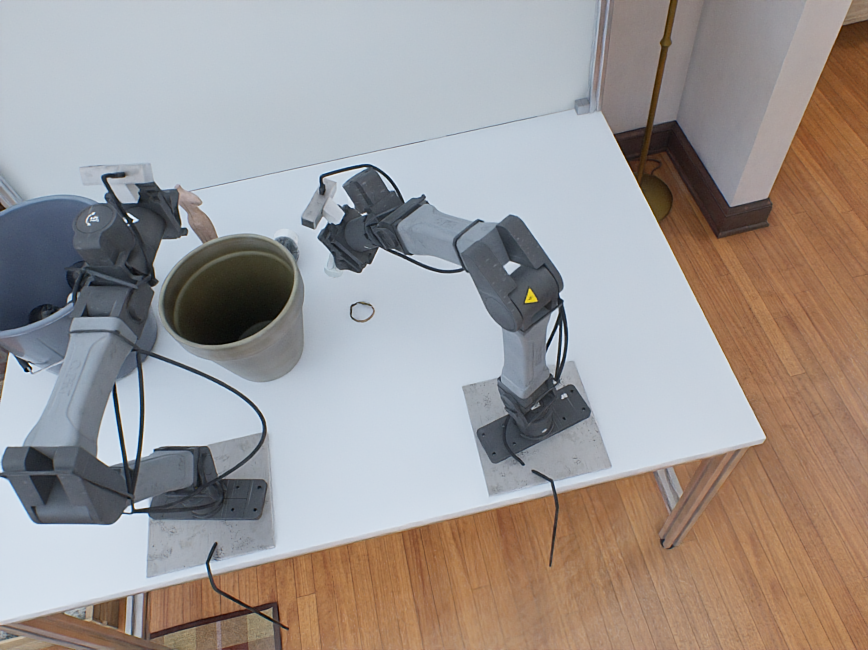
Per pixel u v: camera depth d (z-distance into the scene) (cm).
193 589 183.3
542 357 100.4
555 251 141.5
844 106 260.1
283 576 183.0
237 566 113.1
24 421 130.6
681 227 235.3
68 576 113.6
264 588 181.8
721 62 206.7
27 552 116.4
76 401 80.3
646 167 252.0
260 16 129.7
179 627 177.7
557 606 173.0
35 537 117.7
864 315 210.5
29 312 132.4
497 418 121.3
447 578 179.0
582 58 153.1
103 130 142.7
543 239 143.5
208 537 114.1
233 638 175.1
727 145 215.1
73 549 116.0
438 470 117.9
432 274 141.1
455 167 157.3
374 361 131.0
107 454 125.2
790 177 243.2
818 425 192.7
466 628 172.1
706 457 120.9
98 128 142.1
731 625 167.2
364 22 135.1
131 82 135.2
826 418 193.6
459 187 153.8
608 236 142.4
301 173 160.7
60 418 79.0
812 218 232.5
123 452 86.8
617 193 148.7
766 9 178.4
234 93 142.0
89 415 81.5
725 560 175.4
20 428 129.8
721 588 171.9
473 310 135.3
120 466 90.0
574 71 155.6
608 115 237.8
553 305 90.7
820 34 171.8
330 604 178.1
